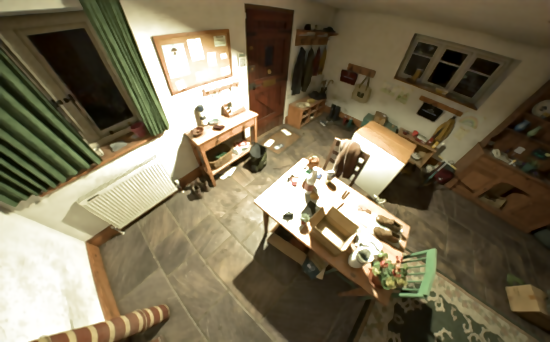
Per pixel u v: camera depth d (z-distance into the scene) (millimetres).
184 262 1572
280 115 3239
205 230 1841
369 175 2172
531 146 1672
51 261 931
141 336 1092
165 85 1361
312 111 3444
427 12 1368
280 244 1507
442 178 2445
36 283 745
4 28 626
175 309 1268
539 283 1386
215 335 1171
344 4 1989
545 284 1372
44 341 486
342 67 3110
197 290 1403
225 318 1268
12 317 546
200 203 2081
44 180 900
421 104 2497
